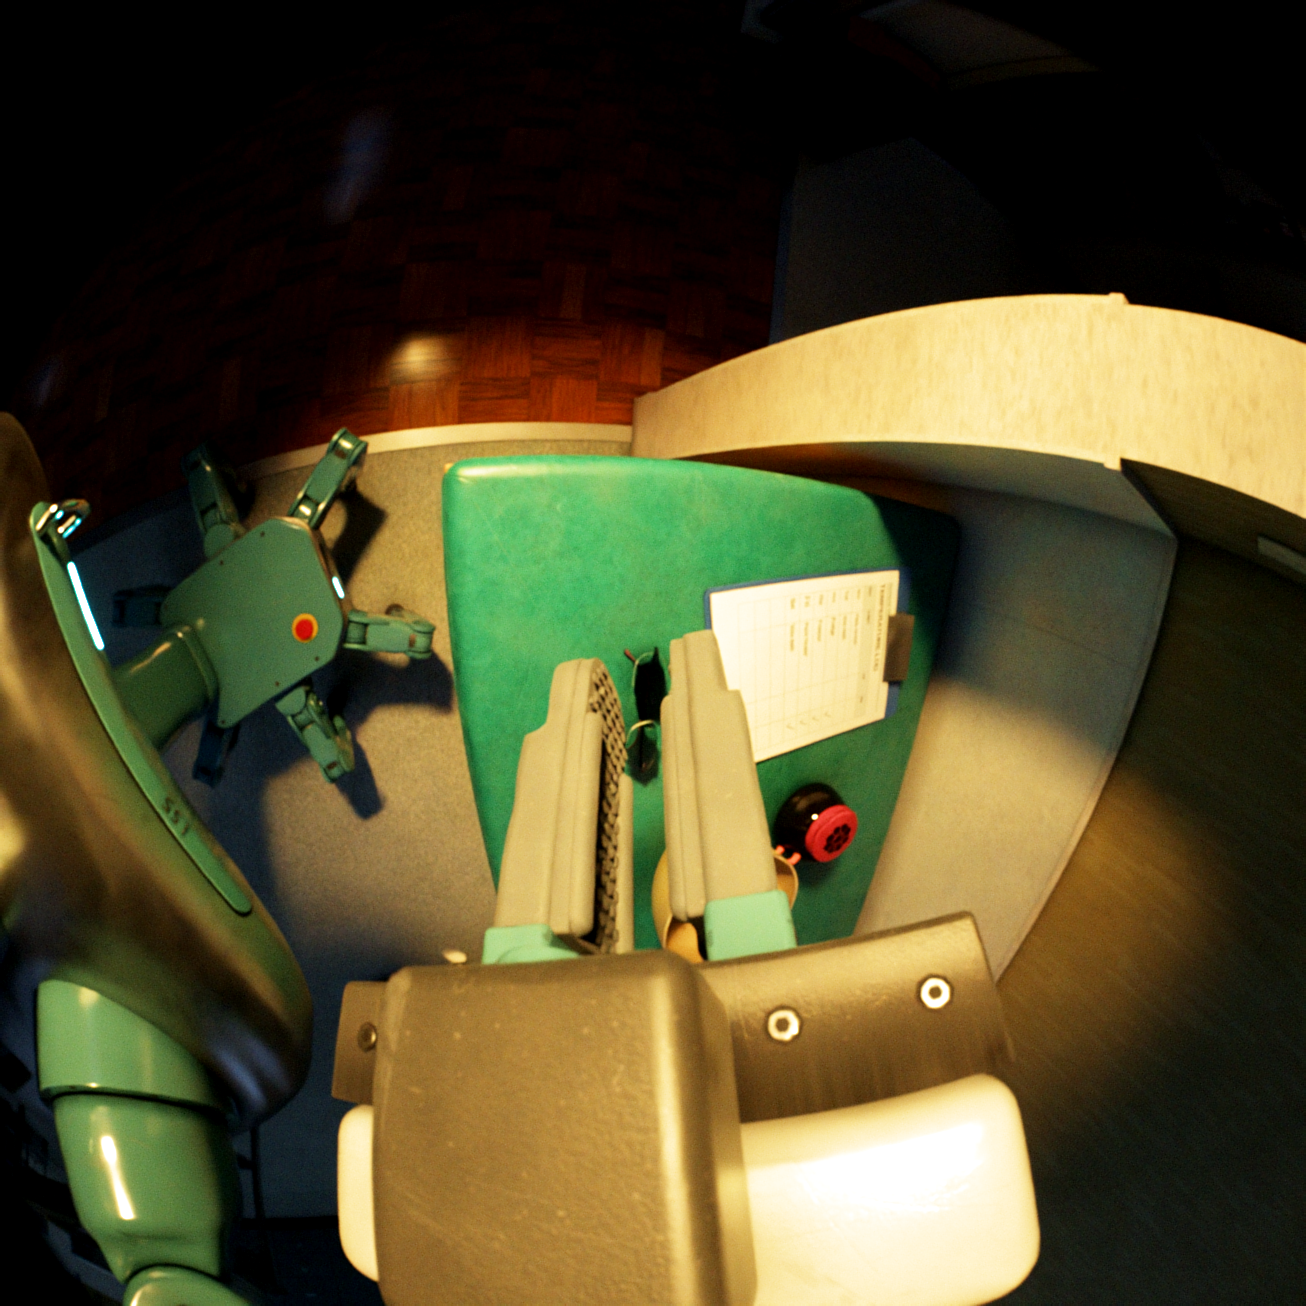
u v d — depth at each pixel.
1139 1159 0.457
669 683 0.513
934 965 0.052
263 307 0.357
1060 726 0.586
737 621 0.511
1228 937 0.381
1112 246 0.670
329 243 0.345
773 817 0.698
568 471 0.361
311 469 0.640
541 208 0.526
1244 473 0.148
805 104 0.372
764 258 0.796
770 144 0.548
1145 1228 0.400
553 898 0.077
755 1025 0.052
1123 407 0.208
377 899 1.171
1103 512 0.426
